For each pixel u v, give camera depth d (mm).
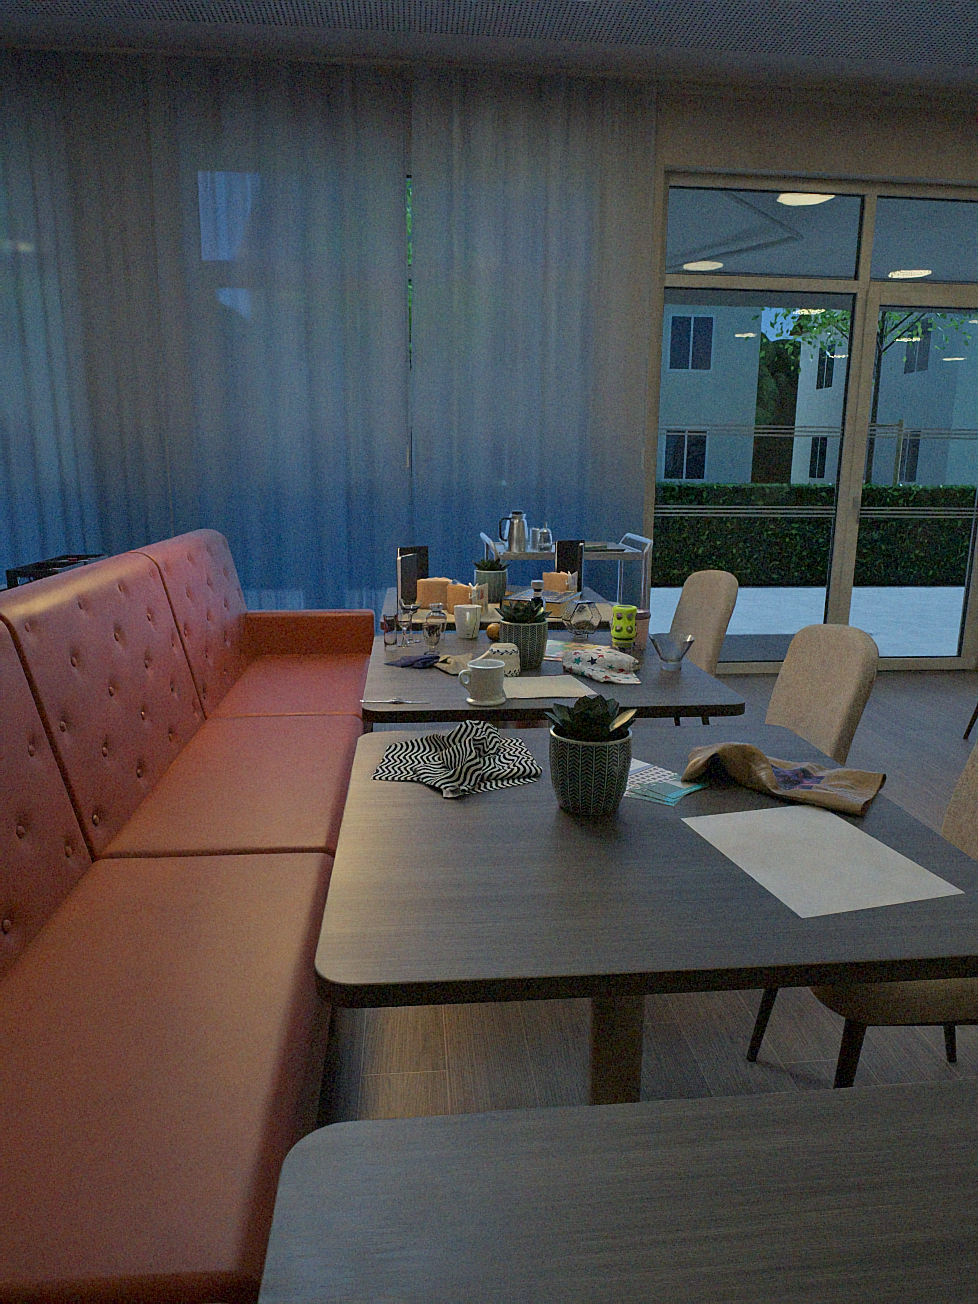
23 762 1691
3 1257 932
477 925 1042
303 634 3922
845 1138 713
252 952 1524
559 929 1034
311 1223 628
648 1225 629
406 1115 1761
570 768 1344
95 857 1916
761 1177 673
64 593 2095
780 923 1051
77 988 1412
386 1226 627
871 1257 604
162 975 1451
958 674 5585
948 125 4840
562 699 2049
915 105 4785
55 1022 1325
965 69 4426
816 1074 1889
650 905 1093
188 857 1897
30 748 1748
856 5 3827
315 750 2599
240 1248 953
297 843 1973
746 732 1807
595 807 1359
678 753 1672
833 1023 2064
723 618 3490
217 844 1962
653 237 4824
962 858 1229
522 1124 726
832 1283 584
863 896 1118
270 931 1594
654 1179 671
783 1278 588
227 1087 1193
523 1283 583
